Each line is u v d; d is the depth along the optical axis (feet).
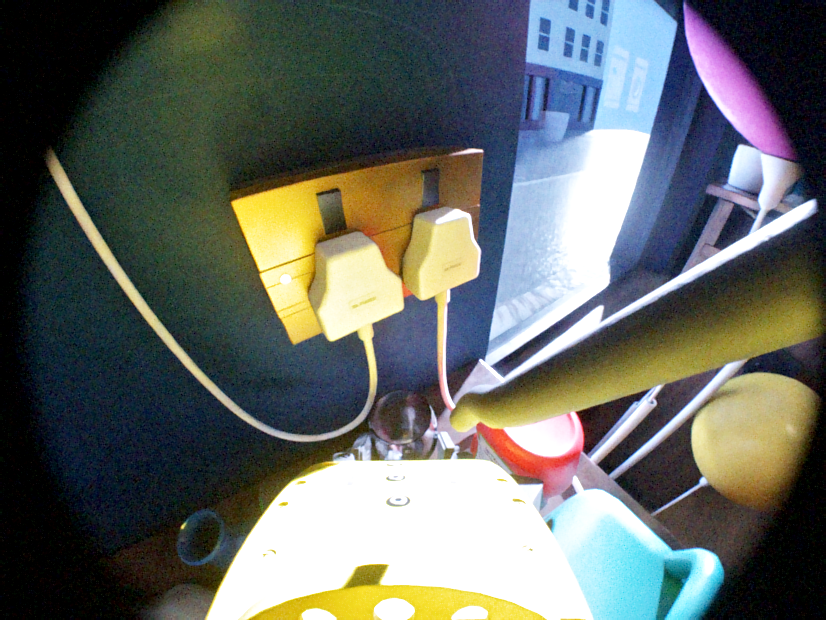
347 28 0.383
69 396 0.399
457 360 1.201
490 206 0.816
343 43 0.395
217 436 0.678
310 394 0.804
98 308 0.379
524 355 2.434
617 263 3.220
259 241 0.384
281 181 0.396
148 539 0.679
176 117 0.326
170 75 0.292
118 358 0.437
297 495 0.289
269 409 0.741
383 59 0.444
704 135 2.329
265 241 0.390
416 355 1.006
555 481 0.455
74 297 0.346
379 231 0.495
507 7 0.492
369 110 0.487
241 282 0.525
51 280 0.312
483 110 0.620
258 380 0.670
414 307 0.864
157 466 0.603
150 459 0.581
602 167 1.853
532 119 1.247
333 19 0.364
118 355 0.435
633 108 1.691
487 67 0.559
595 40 1.162
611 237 2.652
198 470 0.695
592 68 1.265
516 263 1.846
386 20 0.405
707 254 1.640
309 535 0.209
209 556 0.399
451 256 0.527
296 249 0.425
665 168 2.676
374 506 0.260
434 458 0.930
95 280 0.359
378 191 0.451
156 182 0.354
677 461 2.374
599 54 1.232
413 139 0.570
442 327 0.680
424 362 1.061
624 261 3.372
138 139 0.310
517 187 1.453
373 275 0.447
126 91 0.269
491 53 0.543
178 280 0.449
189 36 0.277
